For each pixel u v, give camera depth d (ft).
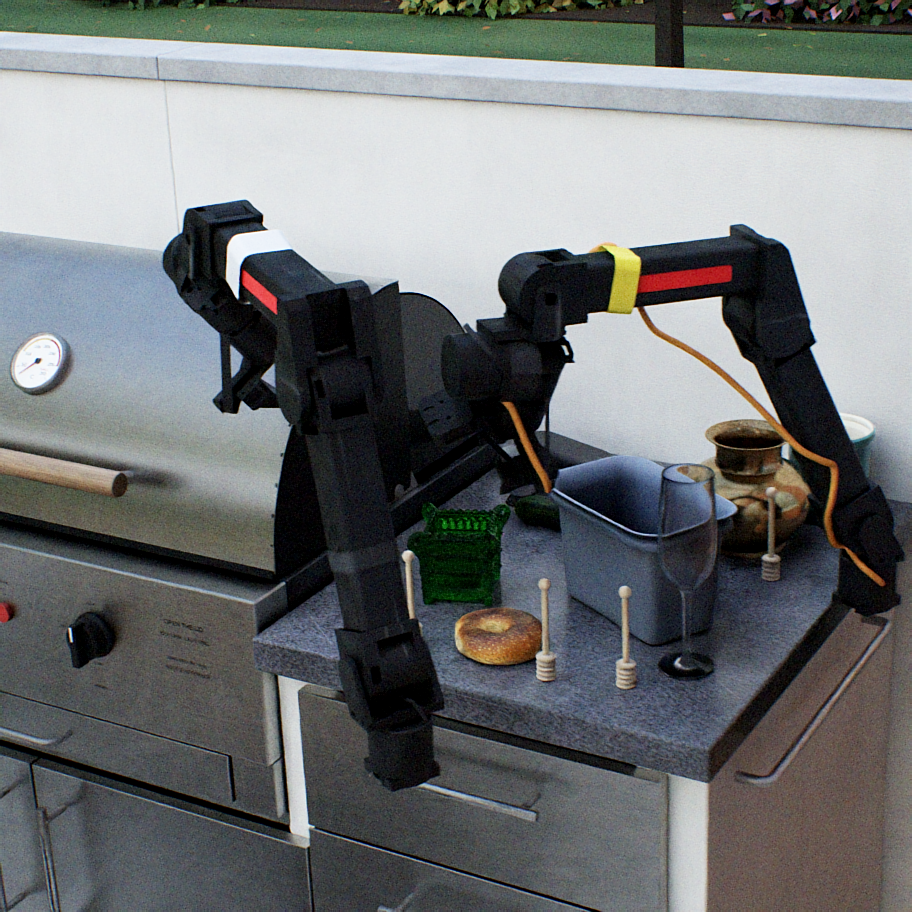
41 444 7.184
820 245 7.297
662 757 5.841
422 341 7.453
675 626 6.387
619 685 6.120
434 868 6.619
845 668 7.156
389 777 5.585
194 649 6.836
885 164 7.052
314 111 8.291
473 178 7.993
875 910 8.165
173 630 6.857
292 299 5.353
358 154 8.251
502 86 7.723
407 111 8.045
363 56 8.318
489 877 6.500
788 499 6.885
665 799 6.045
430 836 6.575
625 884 6.198
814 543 7.132
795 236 7.337
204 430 6.829
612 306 5.801
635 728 5.874
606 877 6.229
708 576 6.372
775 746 6.532
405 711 5.541
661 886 6.138
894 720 7.862
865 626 7.312
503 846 6.416
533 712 6.042
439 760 6.429
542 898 6.408
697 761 5.778
